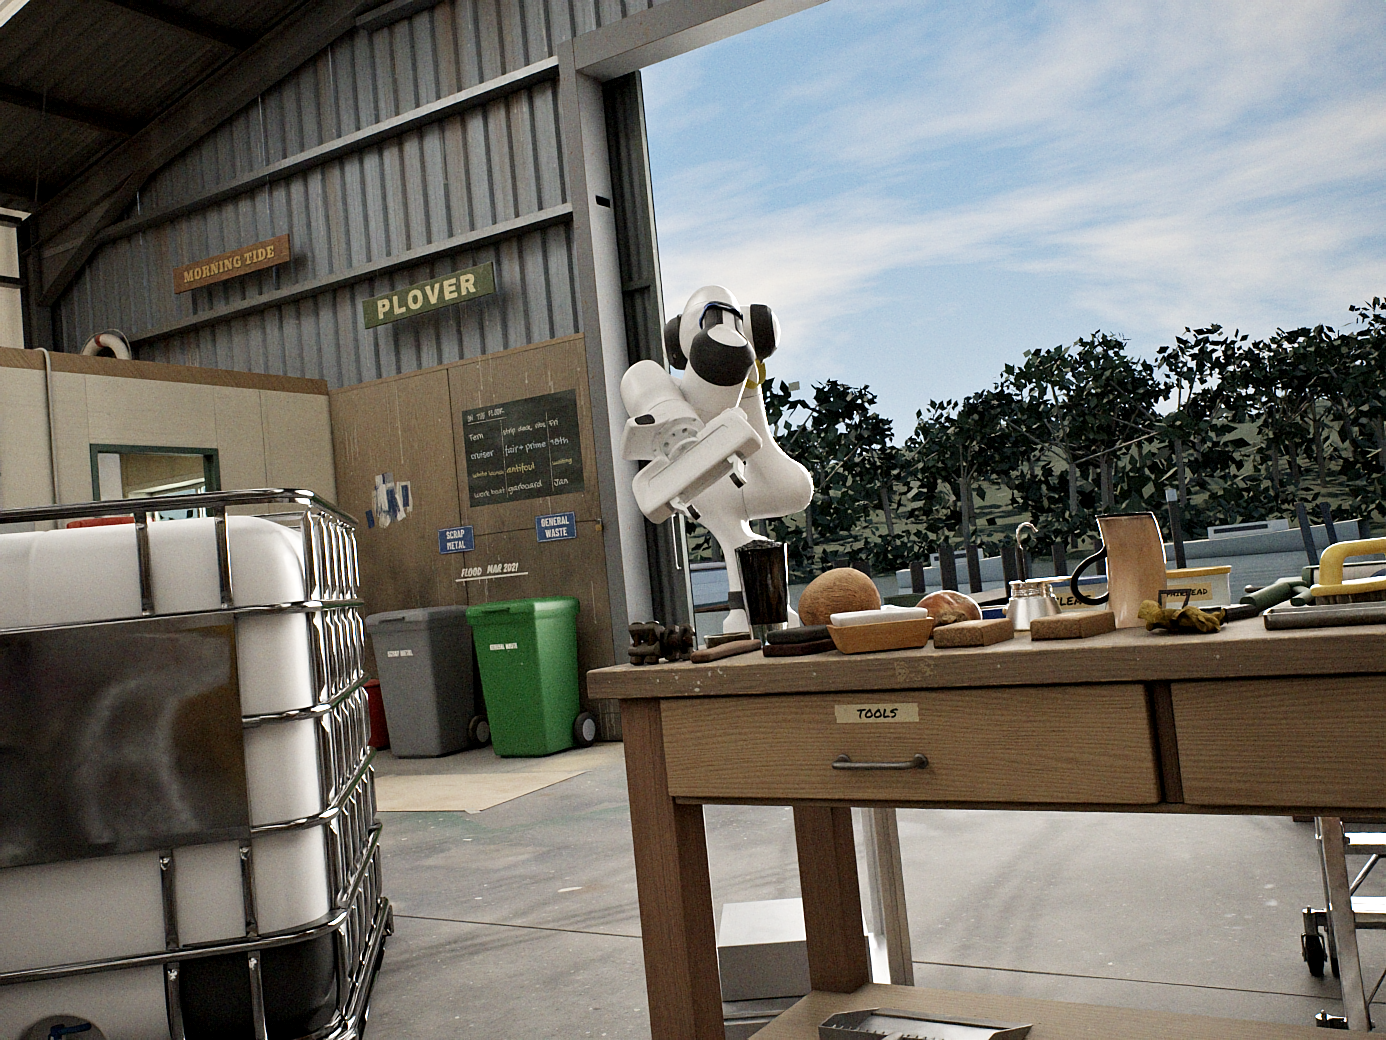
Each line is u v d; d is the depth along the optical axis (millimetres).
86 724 2310
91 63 8903
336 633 2913
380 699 7943
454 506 7877
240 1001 2350
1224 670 1286
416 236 8360
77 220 10178
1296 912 2934
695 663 1668
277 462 8055
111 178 9933
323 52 8838
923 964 2820
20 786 2283
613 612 7219
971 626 1497
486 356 7733
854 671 1507
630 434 1819
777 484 2394
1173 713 1327
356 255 8664
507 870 4173
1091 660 1357
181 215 9662
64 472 6827
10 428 6602
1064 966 2717
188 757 2335
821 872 2078
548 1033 2612
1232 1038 1728
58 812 2290
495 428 7694
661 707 1672
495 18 7989
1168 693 1347
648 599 7362
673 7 6993
